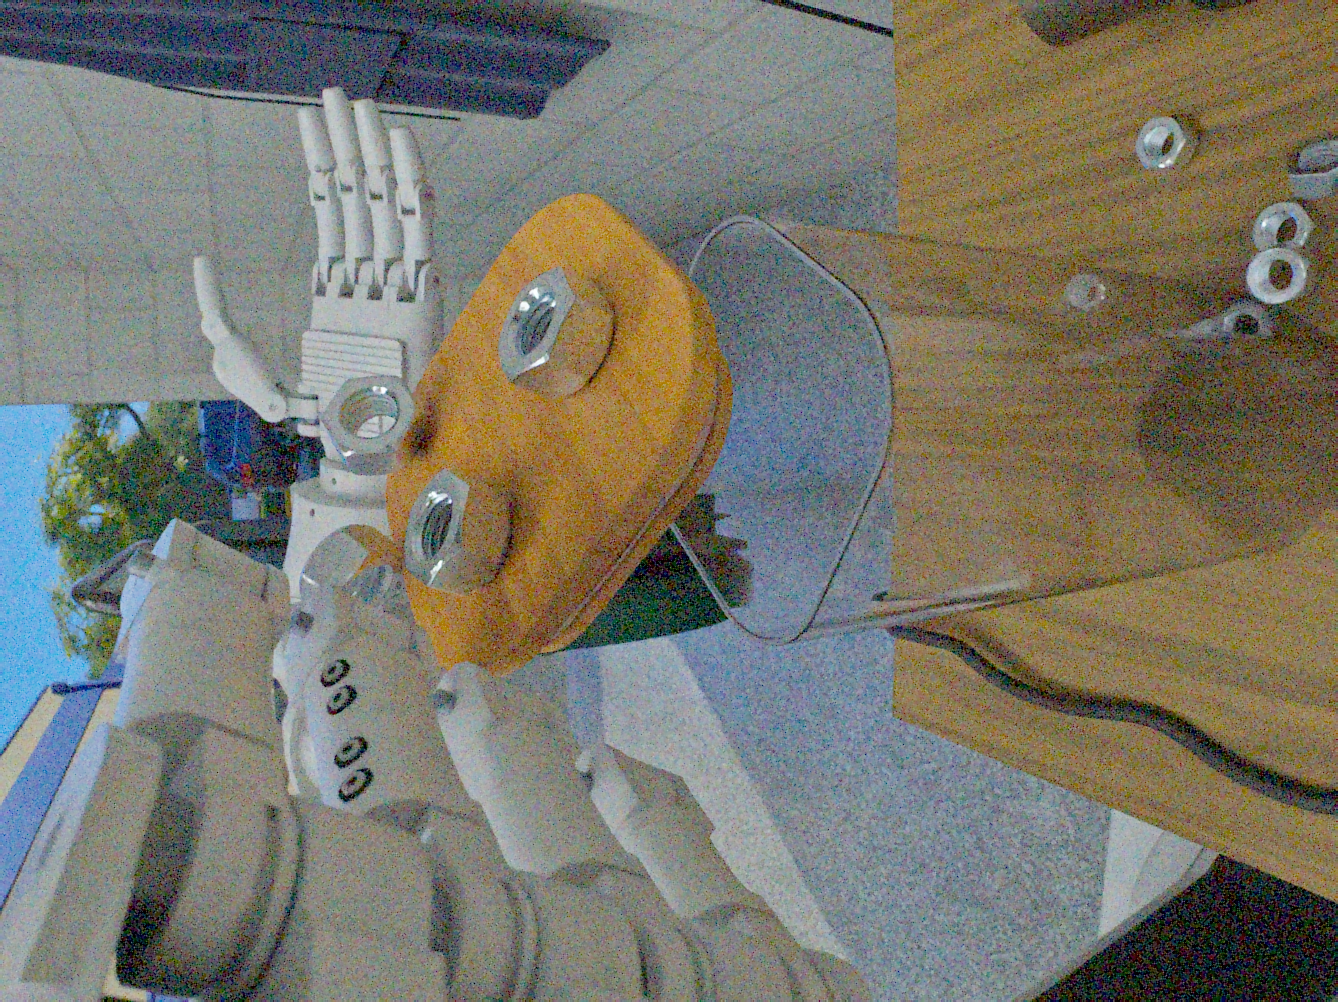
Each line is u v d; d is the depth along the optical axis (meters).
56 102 1.131
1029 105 0.341
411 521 0.147
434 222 2.082
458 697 0.108
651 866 0.098
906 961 1.709
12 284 2.357
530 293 0.140
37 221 1.796
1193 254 0.284
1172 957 0.520
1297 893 0.542
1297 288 0.238
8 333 2.365
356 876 0.054
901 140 0.411
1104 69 0.308
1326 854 0.253
